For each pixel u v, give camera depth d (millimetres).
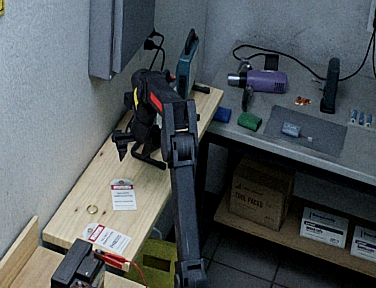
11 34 1980
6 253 2163
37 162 2263
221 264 3854
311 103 3363
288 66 3578
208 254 3898
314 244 3597
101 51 2448
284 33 3640
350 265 3518
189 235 2067
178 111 2088
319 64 3620
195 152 2088
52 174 2378
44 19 2137
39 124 2229
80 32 2380
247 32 3699
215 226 4059
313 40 3605
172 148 2065
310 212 3626
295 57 3647
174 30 3285
